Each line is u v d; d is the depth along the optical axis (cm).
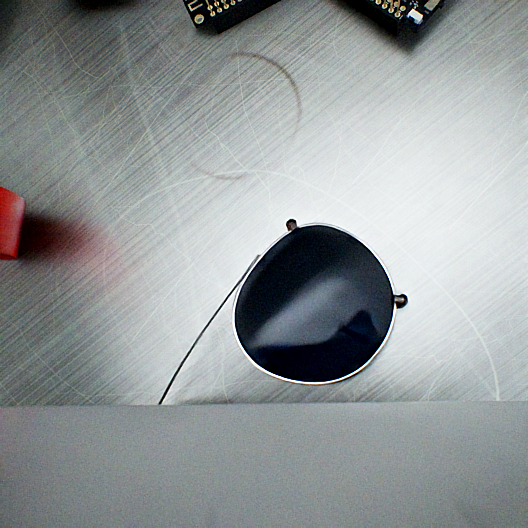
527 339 15.3
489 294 15.6
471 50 16.6
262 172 17.4
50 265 18.4
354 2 17.2
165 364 17.2
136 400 17.2
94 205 18.4
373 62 17.2
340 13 17.6
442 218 16.1
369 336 15.1
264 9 18.1
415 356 15.8
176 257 17.6
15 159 19.2
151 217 17.9
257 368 16.6
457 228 16.0
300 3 17.9
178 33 18.7
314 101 17.4
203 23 17.4
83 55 19.3
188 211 17.7
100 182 18.5
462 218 16.0
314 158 17.1
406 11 16.2
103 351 17.6
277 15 18.0
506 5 16.6
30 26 19.9
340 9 17.6
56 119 19.1
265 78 17.8
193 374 17.0
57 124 19.1
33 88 19.5
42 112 19.3
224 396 16.7
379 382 15.9
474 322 15.6
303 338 15.2
